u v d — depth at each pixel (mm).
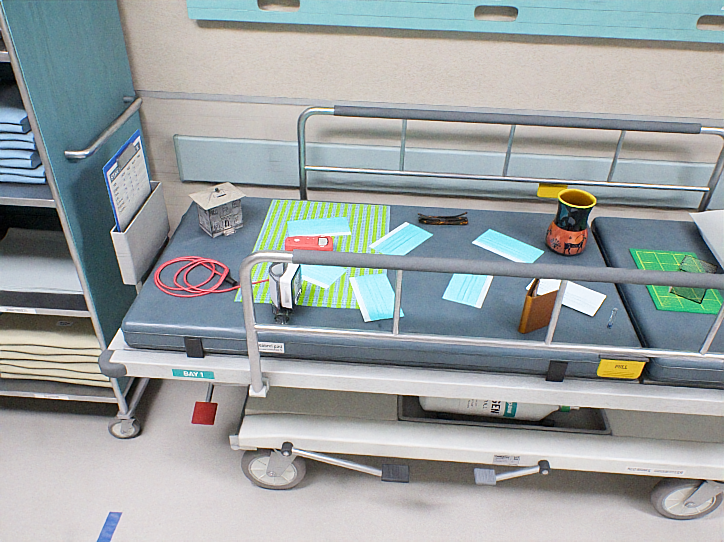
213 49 1818
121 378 1882
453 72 1811
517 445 1662
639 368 1287
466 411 1736
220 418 2133
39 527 1790
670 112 1839
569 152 1933
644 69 1770
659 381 1414
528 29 1687
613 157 1934
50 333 1897
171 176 2079
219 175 2038
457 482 1950
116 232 1490
